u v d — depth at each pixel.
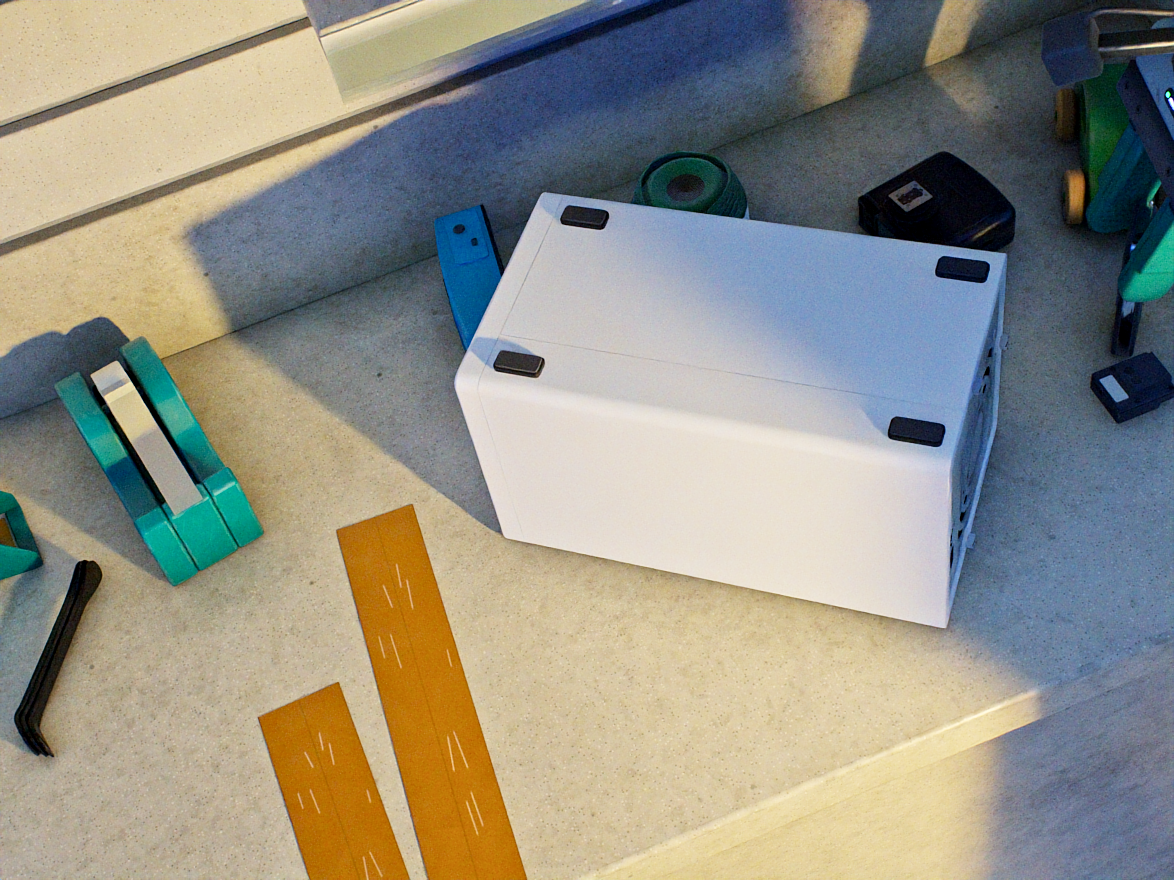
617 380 0.868
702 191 1.058
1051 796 1.064
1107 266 1.053
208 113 1.005
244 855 0.905
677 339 0.878
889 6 1.130
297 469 1.057
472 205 1.127
